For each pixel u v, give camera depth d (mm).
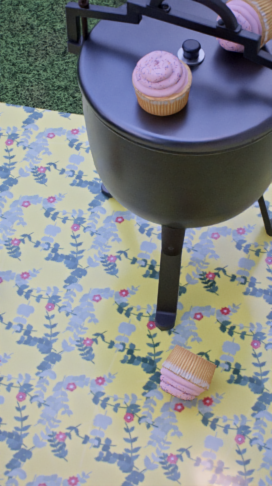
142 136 1069
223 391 1247
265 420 1223
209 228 1401
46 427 1218
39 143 1498
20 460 1192
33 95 2782
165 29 1160
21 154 1485
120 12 1125
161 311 1306
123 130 1077
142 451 1199
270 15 1107
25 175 1460
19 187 1447
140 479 1177
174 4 1190
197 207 1151
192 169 1095
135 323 1307
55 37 2925
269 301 1328
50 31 2940
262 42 1110
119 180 1158
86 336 1295
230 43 1111
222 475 1180
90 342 1290
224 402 1238
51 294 1335
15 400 1240
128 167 1124
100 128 1118
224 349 1283
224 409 1232
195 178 1106
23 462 1190
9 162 1476
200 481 1176
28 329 1302
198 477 1179
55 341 1291
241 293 1335
